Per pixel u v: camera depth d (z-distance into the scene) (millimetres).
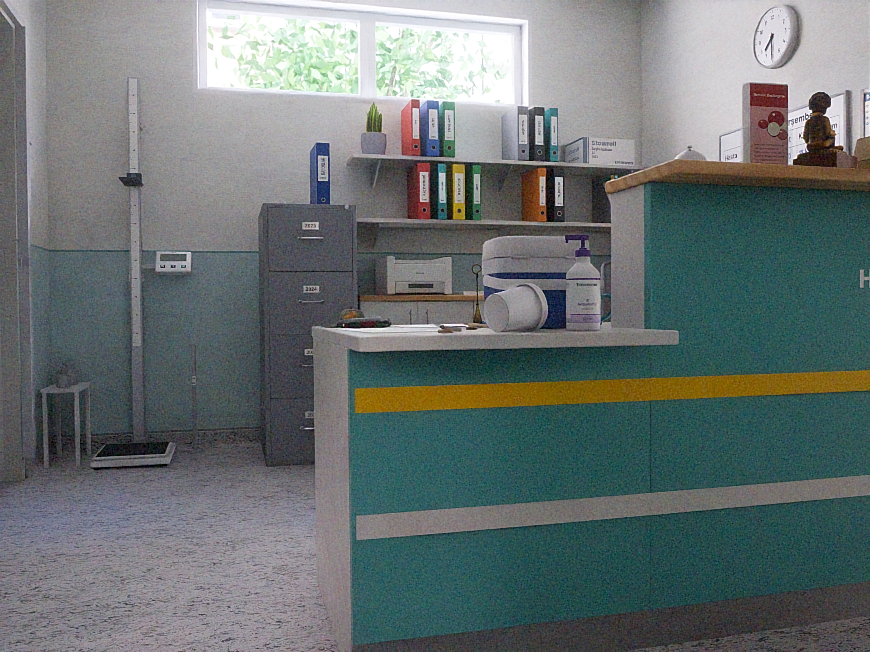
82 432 4299
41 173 4081
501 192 4883
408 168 4728
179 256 4320
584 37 4998
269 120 4512
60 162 4234
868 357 1903
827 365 1872
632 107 5097
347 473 1629
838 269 1873
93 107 4269
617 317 1897
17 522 2896
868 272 1896
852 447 1897
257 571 2348
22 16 3710
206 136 4425
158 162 4363
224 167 4455
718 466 1802
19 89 3581
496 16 4843
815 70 3585
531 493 1685
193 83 4398
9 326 3580
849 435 1894
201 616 2002
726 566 1815
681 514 1780
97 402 4315
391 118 4693
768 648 1780
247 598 2128
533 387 1675
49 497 3286
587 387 1707
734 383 1802
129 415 4359
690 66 4564
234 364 4498
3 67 3544
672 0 4732
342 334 1668
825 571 1887
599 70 5031
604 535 1732
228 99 4450
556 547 1703
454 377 1634
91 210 4281
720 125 4297
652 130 4991
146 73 4334
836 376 1875
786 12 3704
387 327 2097
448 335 1509
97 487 3471
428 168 4458
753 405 1821
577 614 1720
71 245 4259
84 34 4246
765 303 1822
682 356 1770
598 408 1720
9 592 2170
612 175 4804
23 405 3622
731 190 1791
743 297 1807
